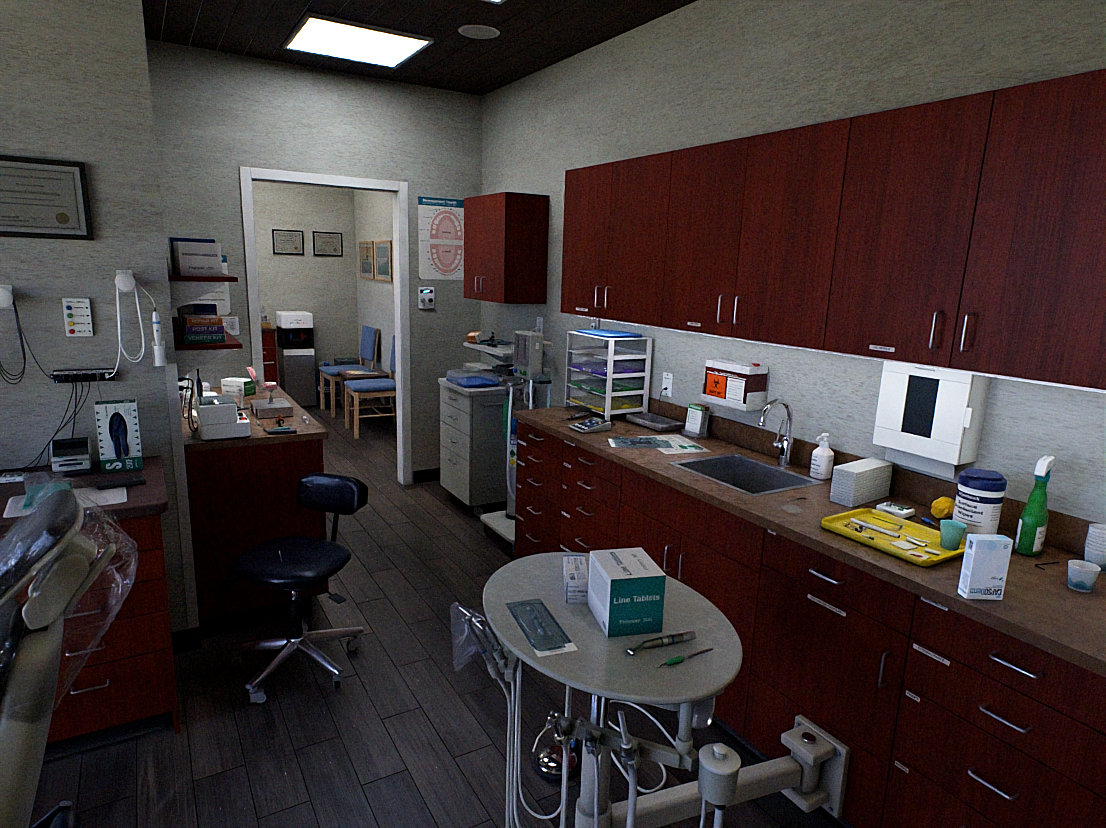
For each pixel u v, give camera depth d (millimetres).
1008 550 1623
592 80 3734
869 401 2468
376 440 6408
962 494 1988
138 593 2258
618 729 2510
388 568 3770
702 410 3103
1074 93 1594
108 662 2258
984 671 1638
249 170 4222
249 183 4236
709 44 2985
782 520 2125
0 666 977
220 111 4094
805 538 2015
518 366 3966
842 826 2123
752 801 2208
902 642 1812
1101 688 1438
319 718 2533
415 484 5191
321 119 4377
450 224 4940
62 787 2182
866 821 1958
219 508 2939
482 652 1678
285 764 2301
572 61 3881
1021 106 1687
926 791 1793
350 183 4532
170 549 2820
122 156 2475
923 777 1796
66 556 1040
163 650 2334
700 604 1703
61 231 2421
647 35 3323
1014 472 2078
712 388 2980
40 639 1032
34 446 2519
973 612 1618
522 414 3492
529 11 3214
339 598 2626
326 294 7880
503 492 4582
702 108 3051
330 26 3472
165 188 4034
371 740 2426
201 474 2876
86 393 2565
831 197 2155
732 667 1438
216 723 2491
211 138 4098
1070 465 1952
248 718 2522
